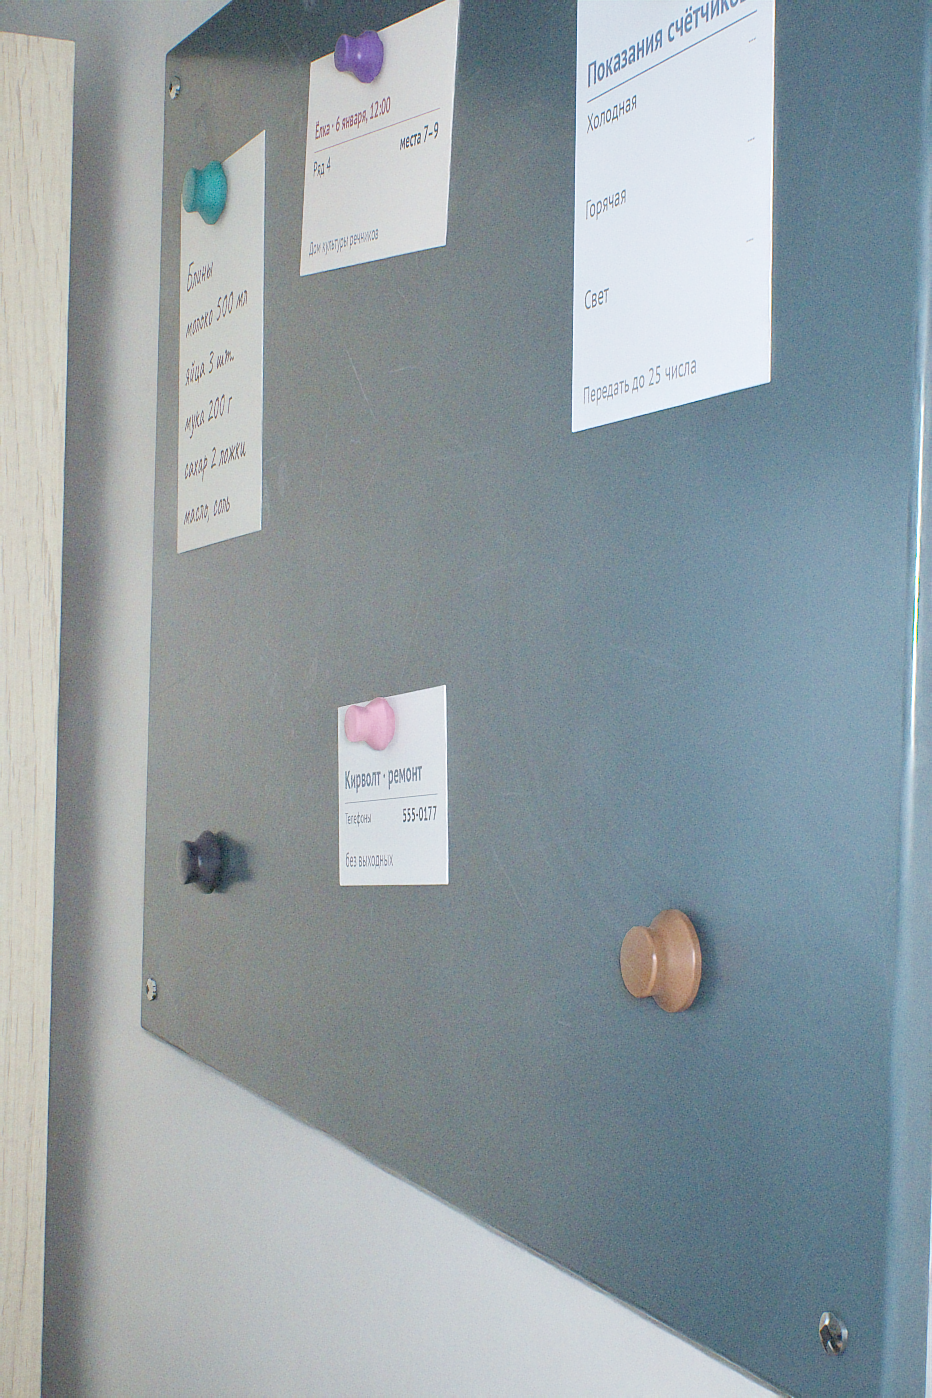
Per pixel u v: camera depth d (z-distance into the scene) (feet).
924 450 1.541
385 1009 2.384
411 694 2.329
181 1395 3.138
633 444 1.907
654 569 1.869
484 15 2.201
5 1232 3.534
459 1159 2.204
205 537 2.975
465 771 2.208
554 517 2.041
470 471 2.211
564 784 2.012
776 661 1.695
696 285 1.810
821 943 1.632
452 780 2.236
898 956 1.548
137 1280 3.346
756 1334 1.703
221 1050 2.881
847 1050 1.600
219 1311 2.994
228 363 2.900
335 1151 2.618
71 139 3.531
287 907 2.666
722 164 1.776
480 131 2.205
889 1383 1.551
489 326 2.177
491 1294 2.224
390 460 2.400
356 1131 2.452
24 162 3.502
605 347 1.951
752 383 1.729
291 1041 2.645
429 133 2.314
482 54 2.204
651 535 1.875
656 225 1.872
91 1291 3.579
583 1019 1.970
